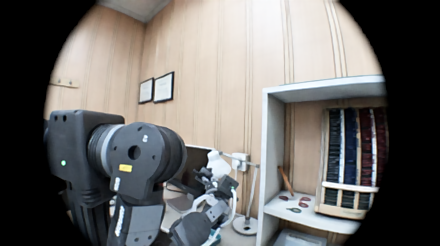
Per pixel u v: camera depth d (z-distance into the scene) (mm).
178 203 899
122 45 1616
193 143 1112
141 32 1781
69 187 249
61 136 219
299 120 665
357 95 480
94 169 229
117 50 1578
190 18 1216
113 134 231
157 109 1473
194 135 1110
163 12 1543
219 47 991
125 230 193
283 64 719
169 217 758
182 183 934
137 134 217
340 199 421
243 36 873
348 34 533
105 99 1509
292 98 602
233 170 879
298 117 669
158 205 231
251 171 805
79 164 211
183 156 265
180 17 1315
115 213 224
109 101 1542
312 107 632
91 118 239
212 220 308
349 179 430
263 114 538
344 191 431
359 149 447
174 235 264
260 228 520
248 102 837
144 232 212
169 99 1309
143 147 211
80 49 1286
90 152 220
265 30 783
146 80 1628
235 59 904
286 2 706
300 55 668
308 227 607
